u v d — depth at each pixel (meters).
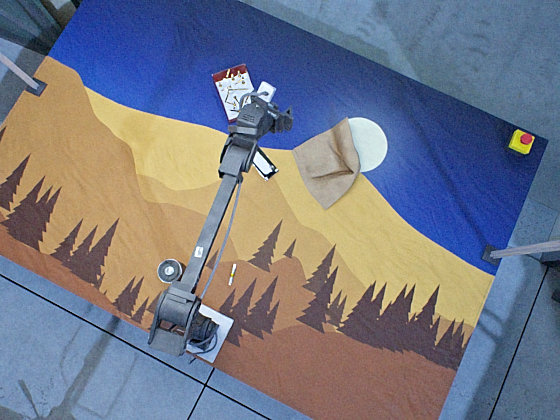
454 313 1.469
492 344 2.135
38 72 1.620
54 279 1.479
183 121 1.588
